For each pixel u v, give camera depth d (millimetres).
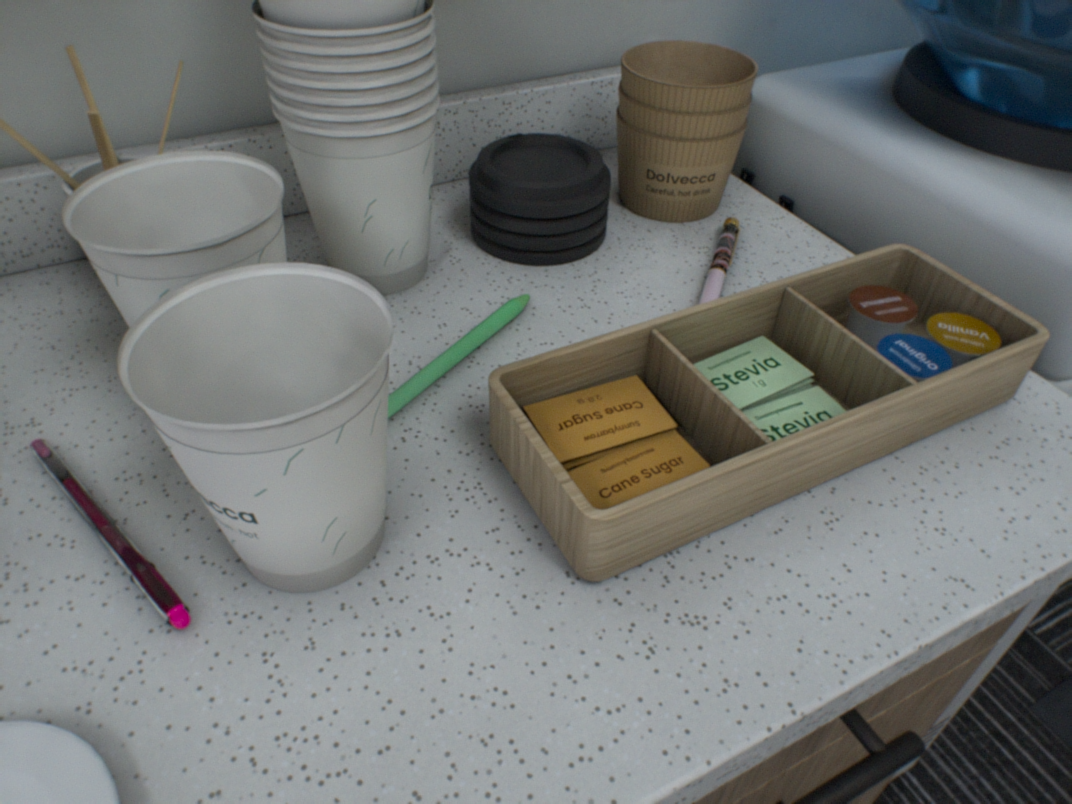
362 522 301
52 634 299
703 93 481
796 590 321
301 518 275
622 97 515
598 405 370
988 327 406
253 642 298
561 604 314
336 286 298
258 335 311
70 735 262
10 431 380
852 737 473
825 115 558
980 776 1148
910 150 510
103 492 353
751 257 517
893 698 460
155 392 275
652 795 260
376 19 364
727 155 521
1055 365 457
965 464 378
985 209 466
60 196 468
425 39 391
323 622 305
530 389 369
